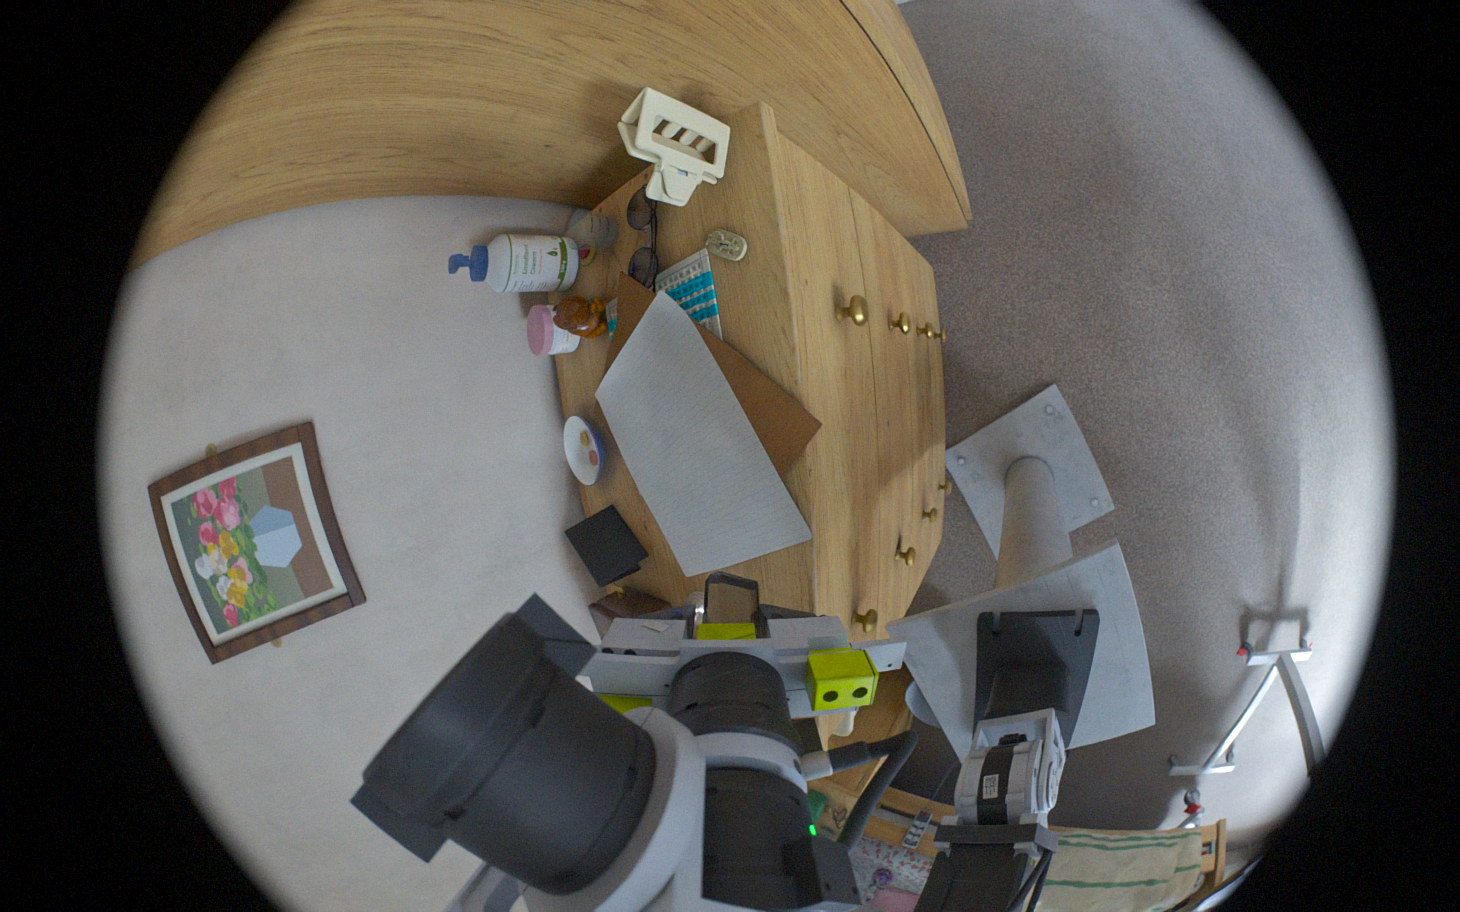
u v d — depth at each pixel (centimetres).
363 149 18.2
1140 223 48.3
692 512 42.1
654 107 20.5
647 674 16.3
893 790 109.2
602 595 67.9
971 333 88.5
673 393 38.7
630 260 36.4
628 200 36.9
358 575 33.8
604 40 19.4
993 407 90.1
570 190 48.7
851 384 41.3
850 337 40.8
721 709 12.2
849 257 40.5
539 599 8.2
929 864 75.0
